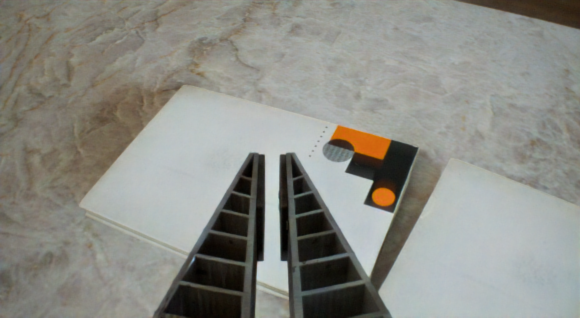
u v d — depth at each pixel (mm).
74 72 479
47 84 469
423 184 359
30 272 324
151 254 331
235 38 500
